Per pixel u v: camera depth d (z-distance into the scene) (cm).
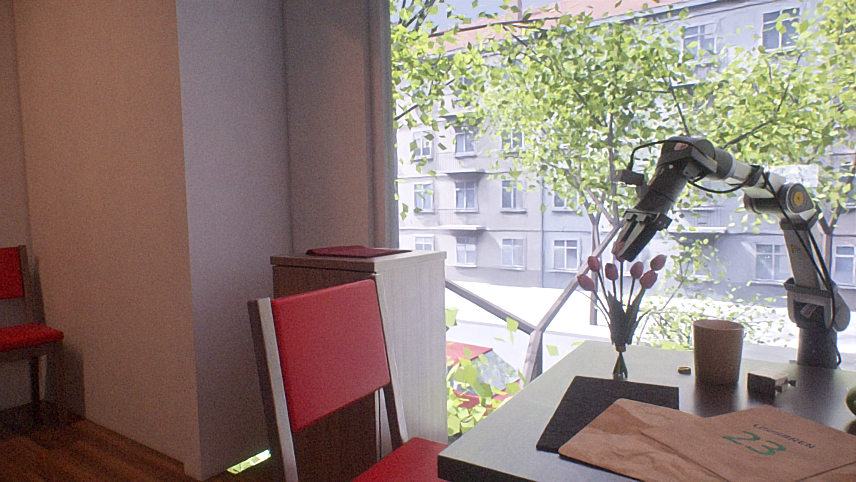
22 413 284.2
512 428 77.7
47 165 279.0
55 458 231.7
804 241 107.9
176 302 210.3
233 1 215.2
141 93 222.5
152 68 216.5
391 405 135.5
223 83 212.6
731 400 86.9
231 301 218.5
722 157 96.9
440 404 191.8
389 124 217.1
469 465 67.4
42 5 268.2
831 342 110.9
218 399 214.8
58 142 269.7
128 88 228.0
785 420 78.4
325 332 116.5
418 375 179.9
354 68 215.0
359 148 216.7
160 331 228.2
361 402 164.8
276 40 233.4
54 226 279.8
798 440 71.6
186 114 200.1
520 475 64.3
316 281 172.0
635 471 64.1
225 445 218.1
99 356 262.0
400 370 171.5
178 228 205.6
